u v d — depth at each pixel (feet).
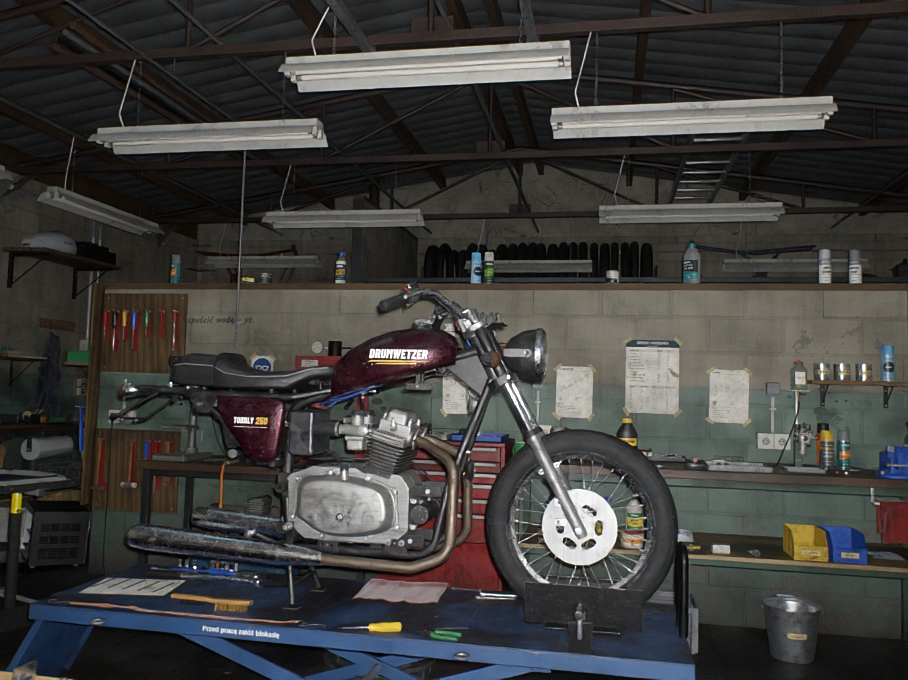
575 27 12.316
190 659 11.568
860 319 13.972
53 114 20.071
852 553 11.843
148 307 16.663
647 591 7.981
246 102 20.941
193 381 8.875
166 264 29.242
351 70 11.173
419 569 7.976
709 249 26.814
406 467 8.784
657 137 23.961
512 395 8.201
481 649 7.383
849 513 13.760
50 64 14.157
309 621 7.983
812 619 12.083
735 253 26.656
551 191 28.940
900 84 17.440
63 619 8.250
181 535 8.346
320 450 8.879
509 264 25.356
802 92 18.592
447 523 8.031
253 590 9.118
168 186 25.618
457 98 22.531
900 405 13.736
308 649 12.144
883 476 11.940
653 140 18.500
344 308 15.868
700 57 18.044
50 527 16.843
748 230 27.472
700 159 25.207
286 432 8.945
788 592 13.855
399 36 12.880
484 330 8.327
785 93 19.013
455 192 29.652
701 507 14.247
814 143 17.741
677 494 14.344
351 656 9.233
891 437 13.720
